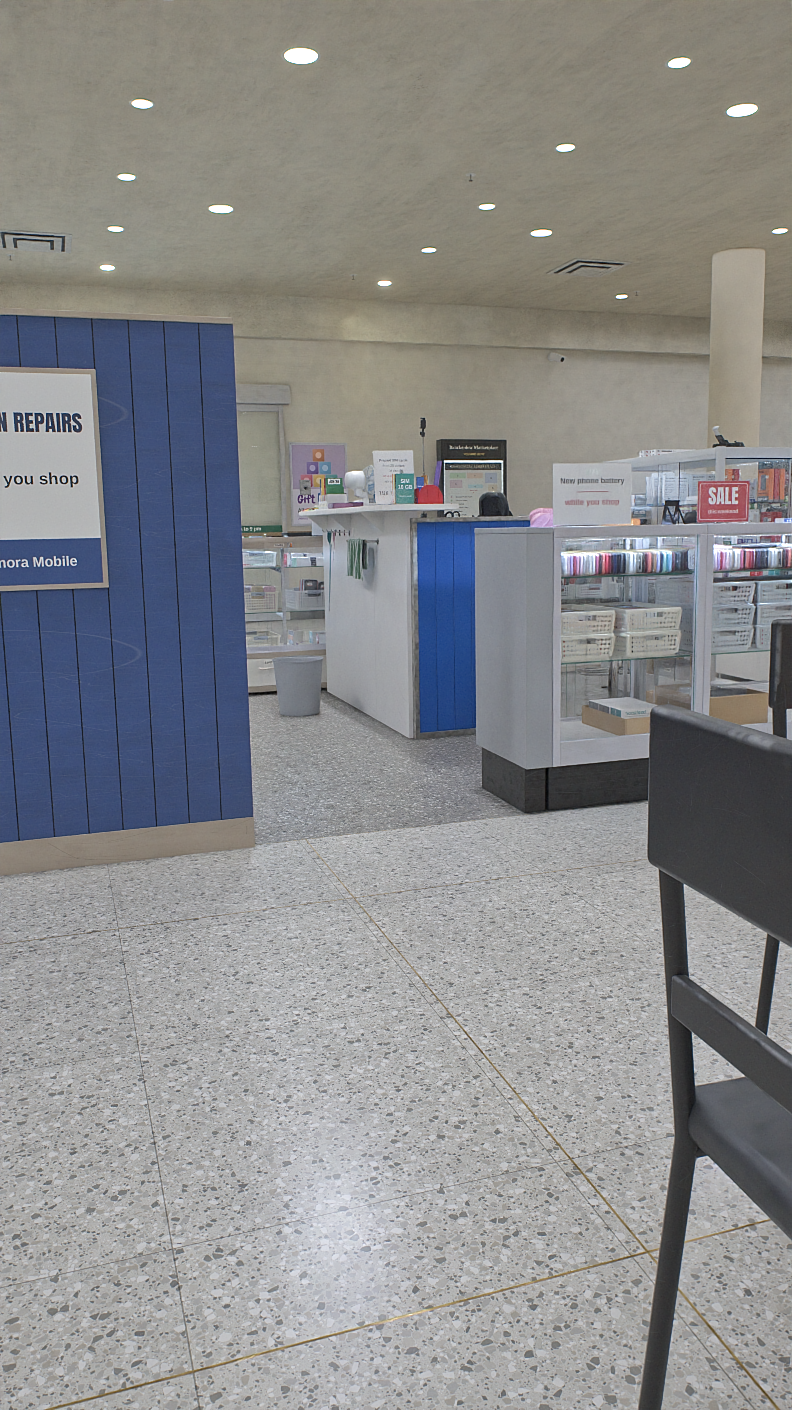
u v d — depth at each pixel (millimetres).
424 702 4953
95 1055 2024
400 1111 1811
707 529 3688
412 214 8138
